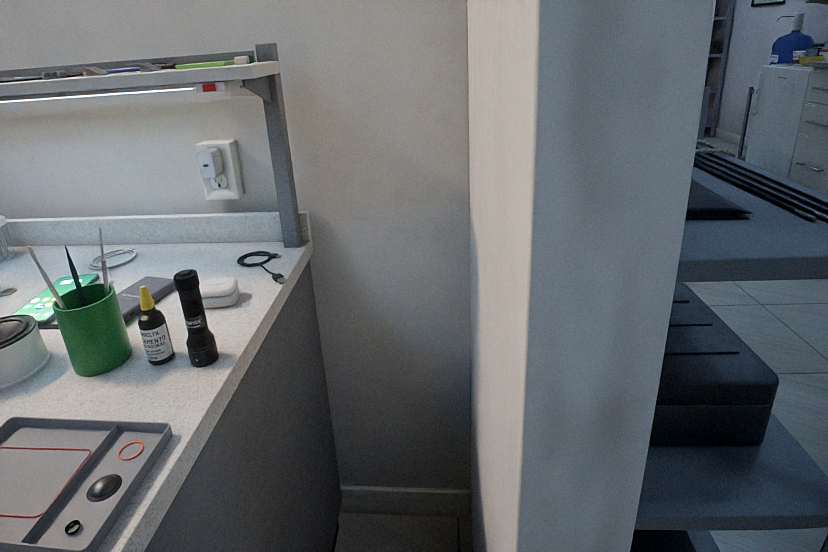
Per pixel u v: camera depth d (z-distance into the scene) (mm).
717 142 4789
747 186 736
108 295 583
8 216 1047
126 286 813
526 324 337
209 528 529
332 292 1033
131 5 871
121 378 577
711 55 4760
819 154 2915
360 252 995
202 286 732
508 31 373
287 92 898
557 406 357
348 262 1005
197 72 700
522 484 386
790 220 602
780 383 1568
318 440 1001
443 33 838
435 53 851
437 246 974
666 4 261
